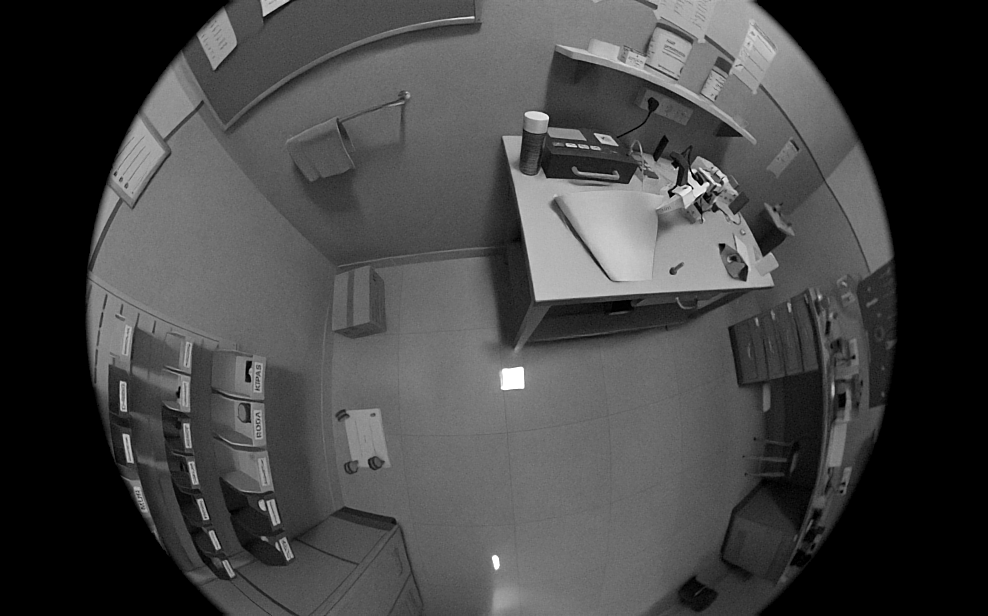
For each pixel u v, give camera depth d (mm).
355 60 301
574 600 619
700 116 422
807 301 454
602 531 860
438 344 1278
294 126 423
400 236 1178
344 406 1143
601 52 282
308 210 829
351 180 751
